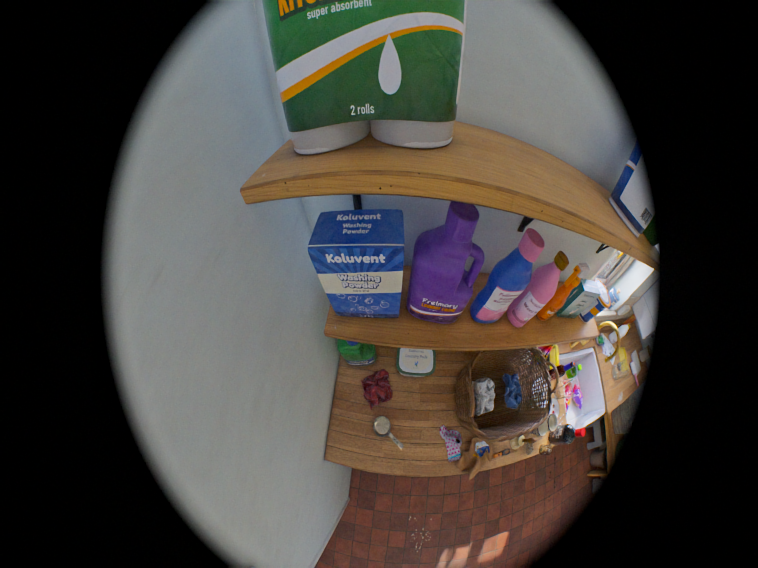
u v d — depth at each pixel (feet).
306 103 0.439
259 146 0.830
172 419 0.297
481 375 2.456
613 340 1.940
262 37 0.515
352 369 2.712
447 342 1.425
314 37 0.294
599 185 0.669
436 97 0.420
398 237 1.005
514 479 2.950
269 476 0.851
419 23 0.265
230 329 0.739
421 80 0.384
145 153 0.191
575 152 0.670
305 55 0.329
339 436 2.156
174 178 0.349
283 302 1.282
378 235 1.020
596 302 1.058
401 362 2.409
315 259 1.060
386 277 1.147
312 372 1.807
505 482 2.990
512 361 2.363
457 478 3.426
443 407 2.309
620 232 0.349
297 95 0.418
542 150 0.771
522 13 0.287
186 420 0.367
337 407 2.392
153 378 0.256
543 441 1.635
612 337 1.986
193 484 0.272
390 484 3.553
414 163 0.487
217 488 0.395
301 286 1.568
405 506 3.154
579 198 0.456
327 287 1.273
